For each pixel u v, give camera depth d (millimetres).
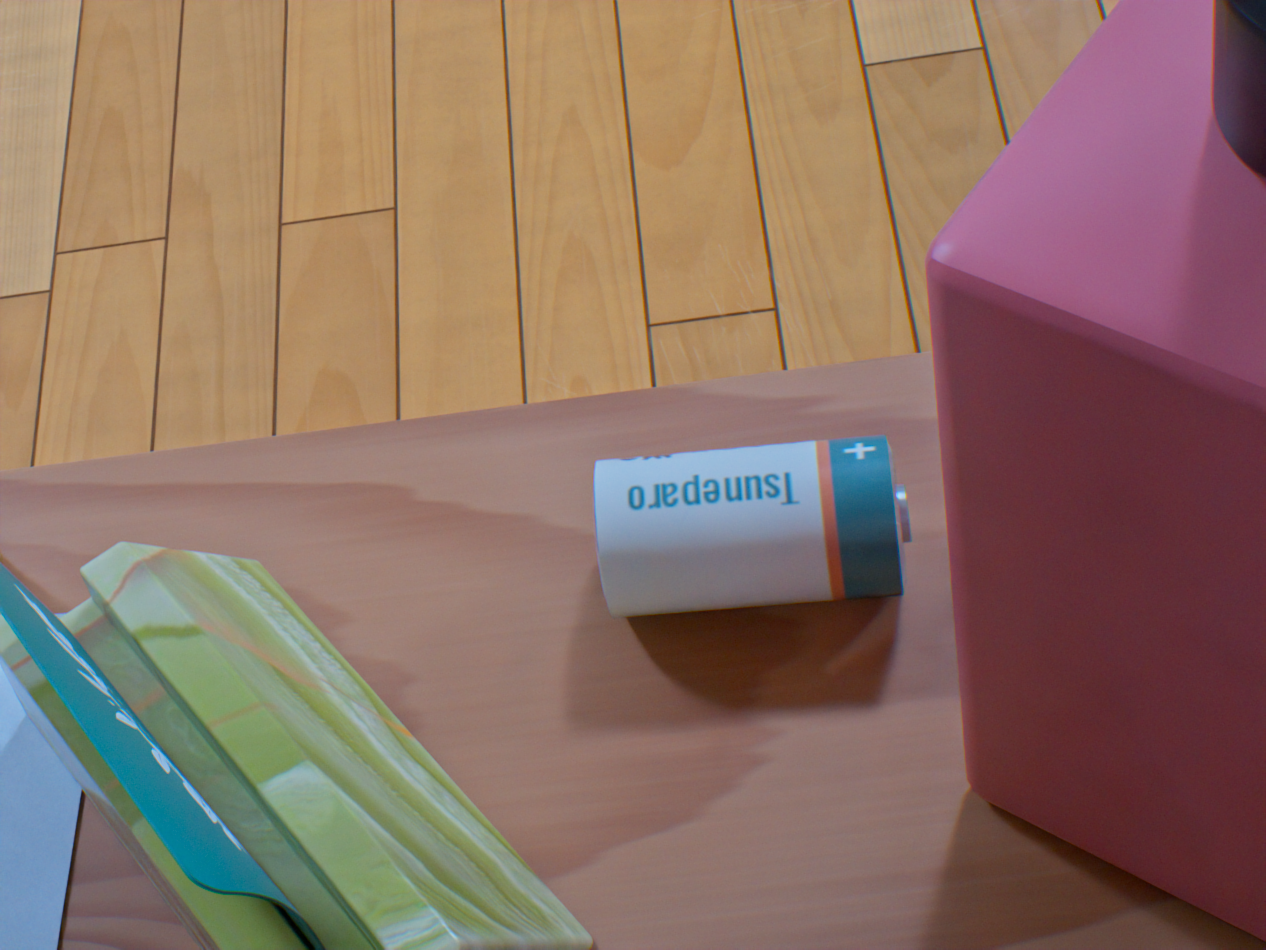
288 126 1763
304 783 411
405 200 1689
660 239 1612
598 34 1750
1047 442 331
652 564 430
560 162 1678
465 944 387
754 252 1587
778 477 428
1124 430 318
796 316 1545
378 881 397
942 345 332
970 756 400
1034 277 316
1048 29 1652
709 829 418
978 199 327
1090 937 389
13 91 1857
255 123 1773
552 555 461
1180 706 351
